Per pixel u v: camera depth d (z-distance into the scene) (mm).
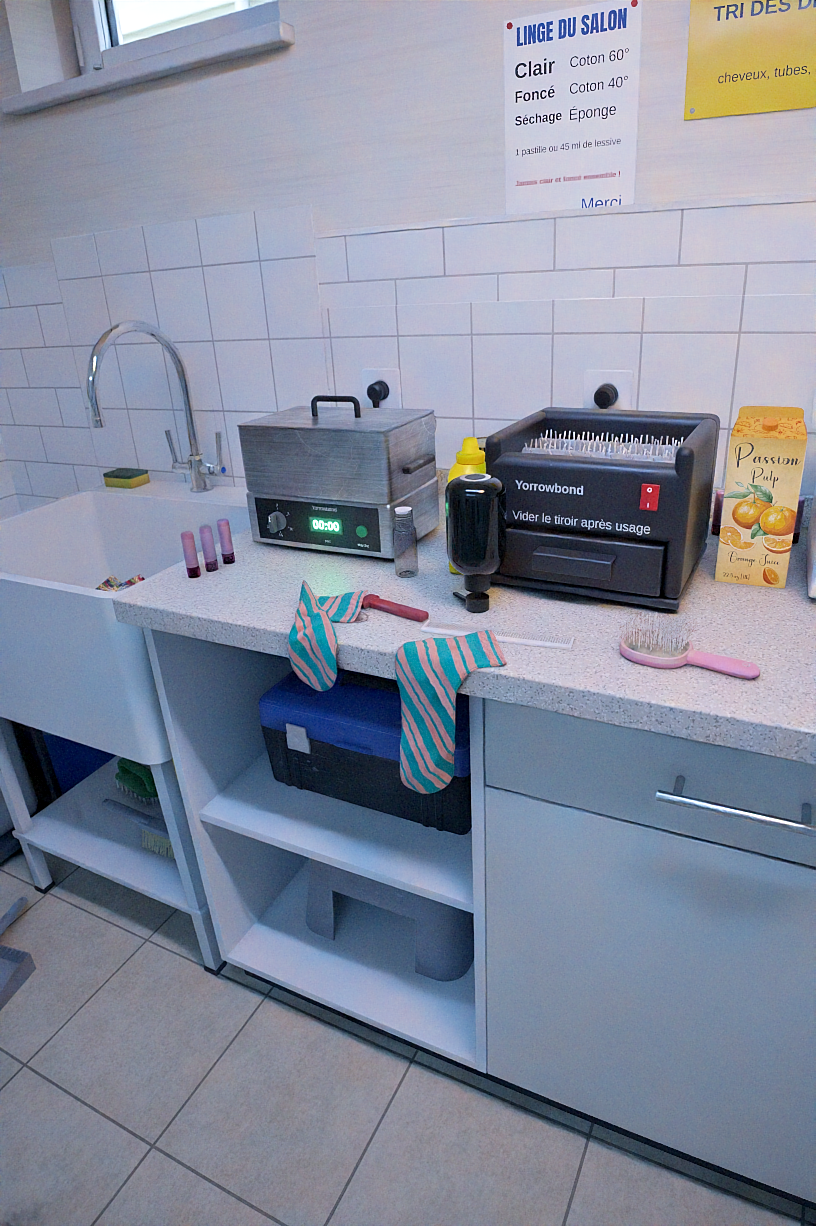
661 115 1057
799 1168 966
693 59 1009
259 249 1435
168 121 1417
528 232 1205
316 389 1505
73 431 1884
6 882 1788
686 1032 958
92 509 1751
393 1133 1208
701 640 849
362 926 1471
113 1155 1191
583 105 1096
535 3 1068
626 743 823
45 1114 1257
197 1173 1161
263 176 1376
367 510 1104
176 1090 1293
